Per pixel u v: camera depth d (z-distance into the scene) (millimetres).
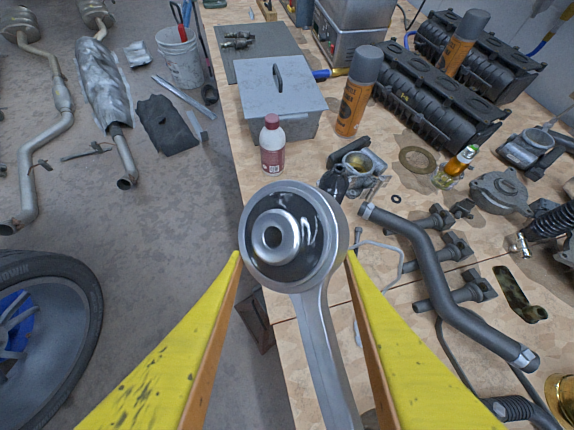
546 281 462
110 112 1737
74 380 956
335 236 92
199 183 1573
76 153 1664
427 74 620
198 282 1243
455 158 514
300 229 93
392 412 59
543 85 775
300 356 381
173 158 1677
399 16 1078
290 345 388
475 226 520
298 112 536
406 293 439
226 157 1702
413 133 670
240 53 850
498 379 376
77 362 978
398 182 575
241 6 1065
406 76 651
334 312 417
